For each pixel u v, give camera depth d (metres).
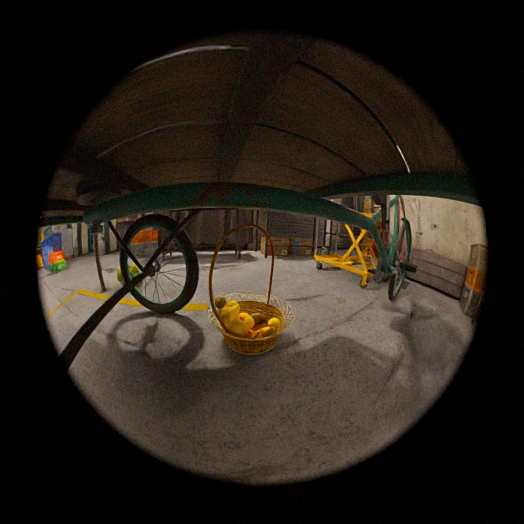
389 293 0.573
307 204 0.225
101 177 0.068
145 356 0.247
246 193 0.190
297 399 0.209
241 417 0.149
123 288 0.238
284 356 0.396
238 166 0.288
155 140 0.102
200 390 0.214
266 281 1.132
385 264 0.426
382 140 0.075
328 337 0.472
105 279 0.633
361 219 0.283
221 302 0.478
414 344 0.198
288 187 0.459
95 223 0.099
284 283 1.100
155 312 0.526
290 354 0.404
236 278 1.164
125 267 0.422
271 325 0.456
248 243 2.499
